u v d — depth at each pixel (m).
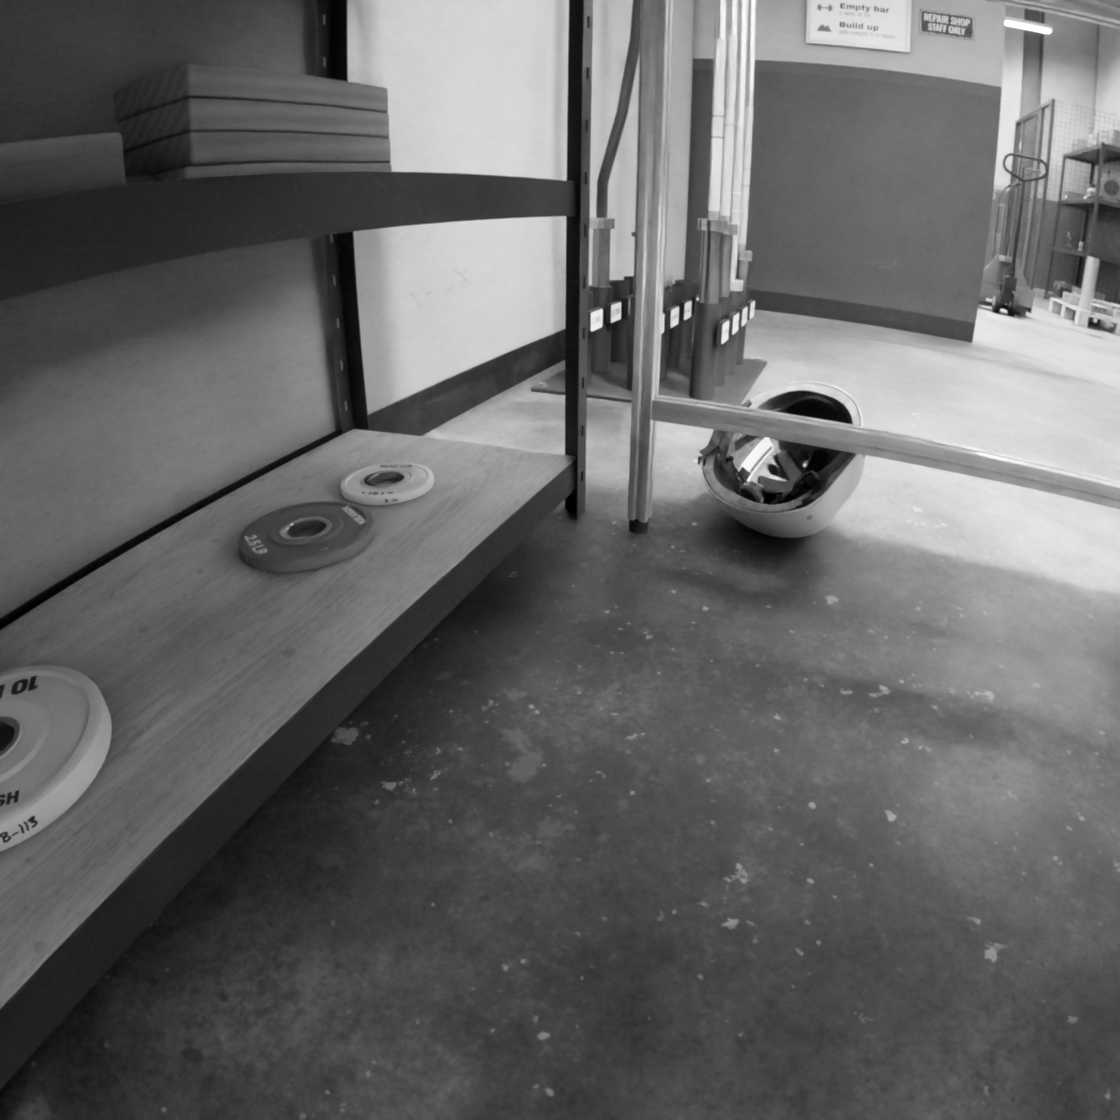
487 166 1.501
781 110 2.877
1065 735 0.681
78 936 0.358
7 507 0.659
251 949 0.466
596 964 0.477
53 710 0.509
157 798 0.468
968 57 2.429
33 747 0.463
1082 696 0.739
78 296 0.686
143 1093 0.347
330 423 1.218
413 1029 0.424
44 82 0.536
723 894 0.533
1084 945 0.452
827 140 2.874
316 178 0.453
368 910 0.510
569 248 0.966
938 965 0.459
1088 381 2.552
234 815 0.505
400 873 0.544
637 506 1.086
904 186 2.849
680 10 2.570
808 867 0.554
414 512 0.920
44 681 0.541
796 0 2.575
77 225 0.290
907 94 2.627
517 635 0.853
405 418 1.437
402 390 1.410
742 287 1.901
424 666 0.795
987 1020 0.411
